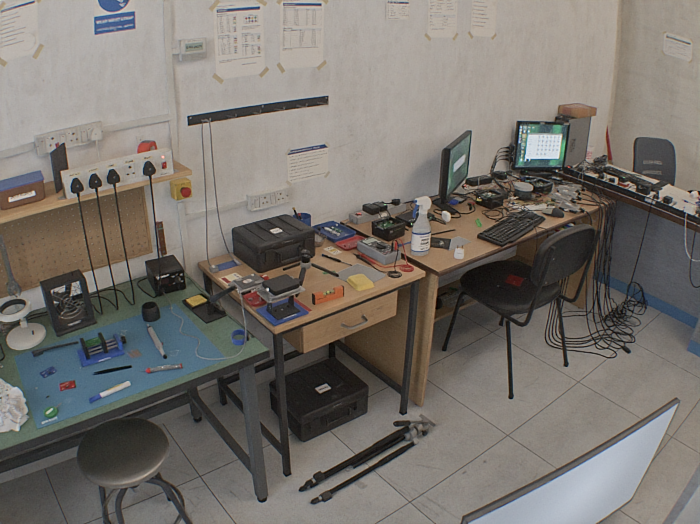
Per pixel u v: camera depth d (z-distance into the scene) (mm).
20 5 1411
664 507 1925
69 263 1905
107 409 1425
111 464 1572
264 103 2152
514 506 1378
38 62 1550
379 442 2236
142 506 2000
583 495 1595
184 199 2106
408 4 2365
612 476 1649
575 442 2335
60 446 2047
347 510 2039
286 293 1821
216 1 1847
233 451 2125
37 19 1477
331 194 2549
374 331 2695
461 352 2970
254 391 1799
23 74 1533
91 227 1895
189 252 2196
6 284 1719
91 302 1921
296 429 2370
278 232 2208
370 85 2434
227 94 2039
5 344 1661
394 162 2711
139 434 1700
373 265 2227
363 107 2461
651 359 2871
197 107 1986
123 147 1871
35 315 1830
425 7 2437
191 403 2399
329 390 2444
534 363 2874
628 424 2414
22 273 1784
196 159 2071
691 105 3948
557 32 3123
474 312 3332
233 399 2413
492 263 2911
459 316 3291
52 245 1823
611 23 3486
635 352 2938
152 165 1687
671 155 3656
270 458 2278
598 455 1493
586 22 3282
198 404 2336
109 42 1678
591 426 2422
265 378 2730
